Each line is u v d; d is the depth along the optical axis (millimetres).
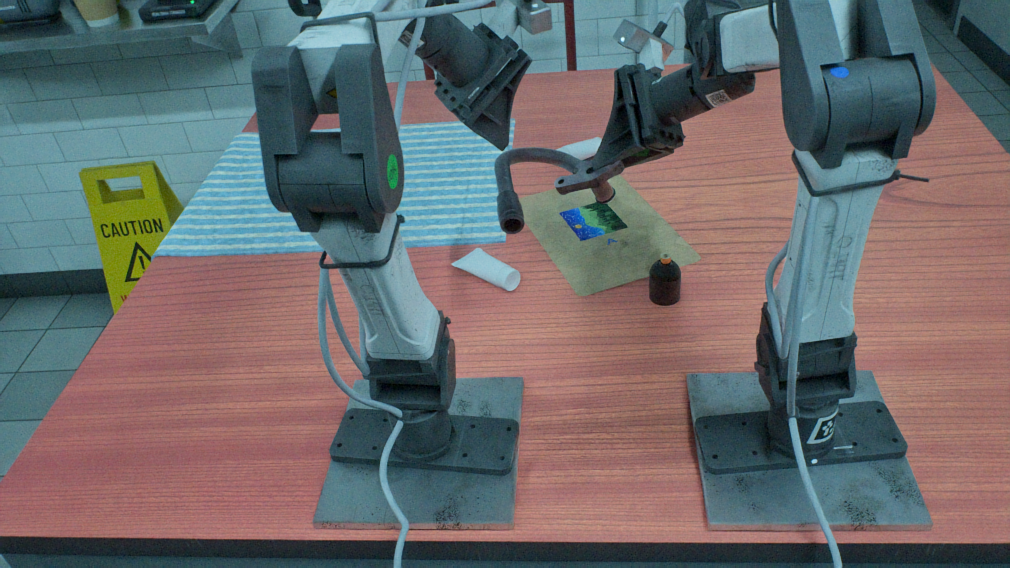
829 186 627
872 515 758
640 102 939
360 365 785
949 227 1116
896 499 769
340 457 871
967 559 755
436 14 637
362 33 602
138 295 1183
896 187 1206
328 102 620
